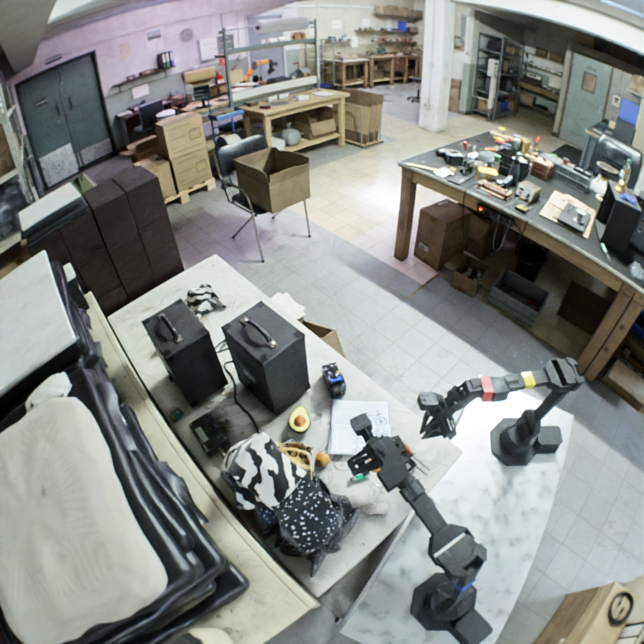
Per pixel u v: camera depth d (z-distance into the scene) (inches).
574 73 192.79
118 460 20.53
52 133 174.13
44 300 32.30
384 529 36.28
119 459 20.60
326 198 148.85
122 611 12.25
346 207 143.35
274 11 225.02
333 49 268.70
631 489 60.87
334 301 106.69
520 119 265.75
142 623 16.57
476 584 35.21
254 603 25.45
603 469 66.17
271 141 158.22
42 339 28.41
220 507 32.02
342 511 34.20
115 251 55.96
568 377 35.61
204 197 154.70
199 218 141.87
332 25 267.05
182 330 42.10
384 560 52.57
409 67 348.83
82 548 13.75
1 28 30.22
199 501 32.32
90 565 13.17
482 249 116.71
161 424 38.26
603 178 95.79
